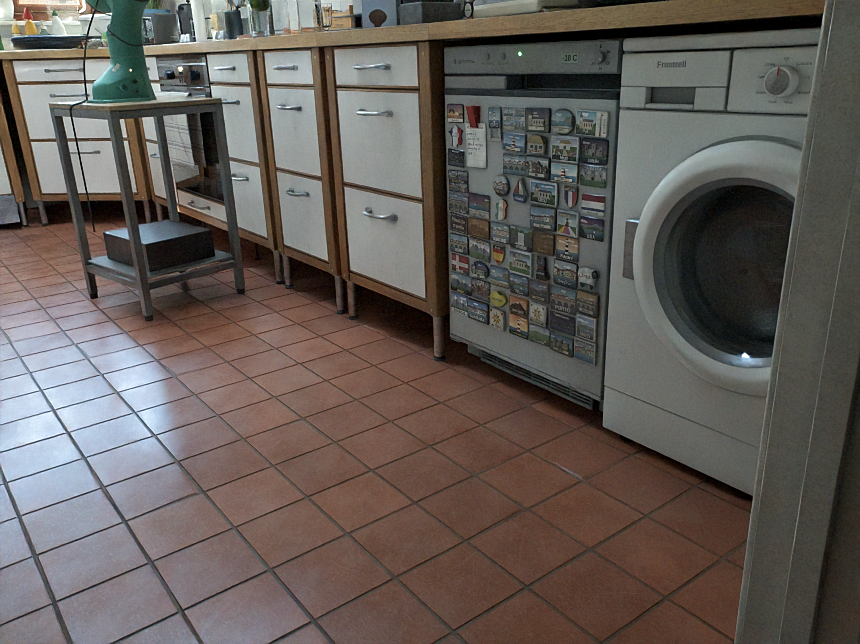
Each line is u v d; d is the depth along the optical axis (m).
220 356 2.204
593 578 1.227
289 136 2.502
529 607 1.168
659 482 1.487
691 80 1.285
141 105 2.346
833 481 0.749
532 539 1.328
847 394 0.716
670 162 1.360
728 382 1.320
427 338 2.280
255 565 1.288
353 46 2.067
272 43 2.412
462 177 1.848
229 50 2.686
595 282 1.575
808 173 0.708
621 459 1.576
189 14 4.146
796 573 0.807
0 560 1.332
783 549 0.827
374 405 1.856
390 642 1.109
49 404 1.938
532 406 1.821
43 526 1.423
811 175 0.707
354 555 1.303
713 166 1.244
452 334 2.046
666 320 1.401
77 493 1.527
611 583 1.214
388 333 2.333
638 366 1.534
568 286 1.641
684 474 1.512
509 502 1.438
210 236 2.701
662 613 1.148
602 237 1.530
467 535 1.345
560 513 1.399
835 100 0.675
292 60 2.363
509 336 1.850
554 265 1.661
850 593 0.776
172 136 3.223
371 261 2.262
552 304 1.695
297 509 1.442
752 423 1.351
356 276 2.360
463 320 1.990
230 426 1.781
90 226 4.031
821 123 0.689
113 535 1.387
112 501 1.498
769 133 1.202
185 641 1.128
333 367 2.093
